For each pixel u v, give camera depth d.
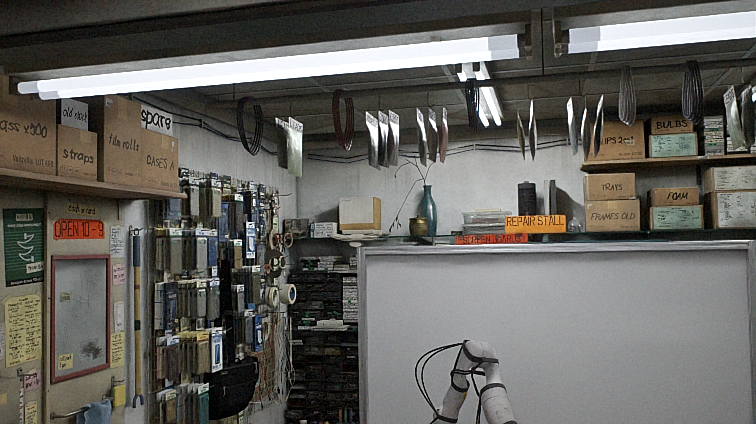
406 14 1.049
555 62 2.712
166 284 2.682
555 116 3.861
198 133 3.125
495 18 1.268
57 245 2.204
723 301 3.005
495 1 0.999
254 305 3.532
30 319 2.078
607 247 3.099
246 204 3.347
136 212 2.634
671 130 3.519
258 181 3.763
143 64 1.497
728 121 1.899
